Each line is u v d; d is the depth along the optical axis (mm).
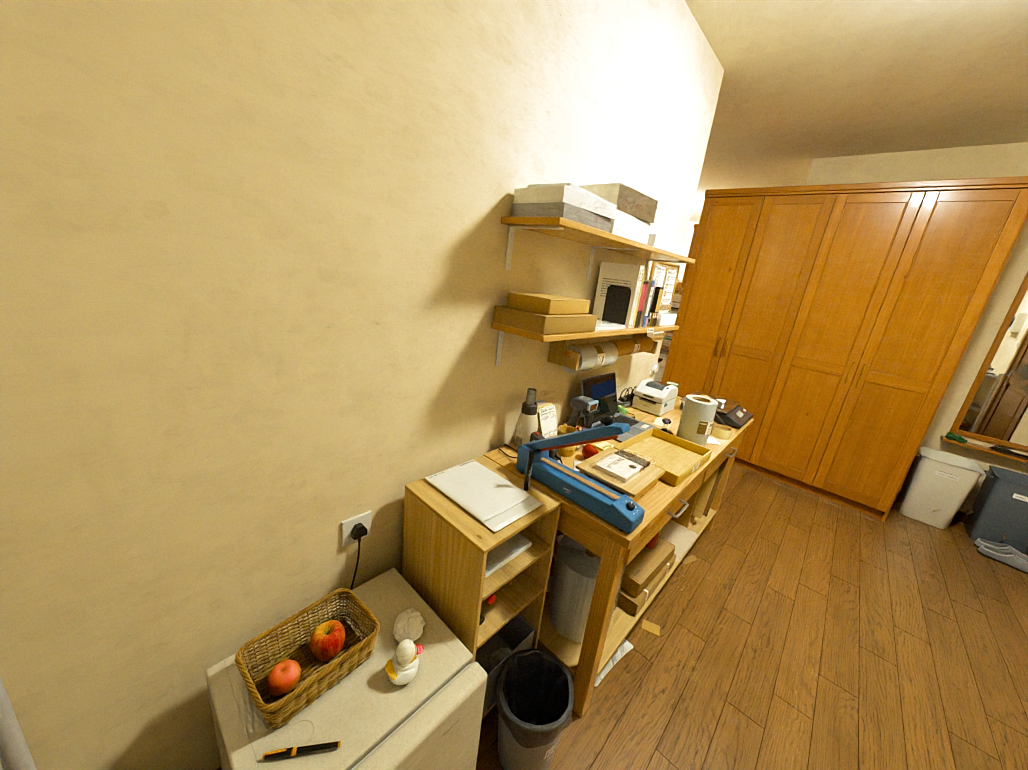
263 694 807
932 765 1272
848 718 1386
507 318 1228
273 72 695
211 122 653
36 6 501
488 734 1207
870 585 2077
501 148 1117
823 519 2667
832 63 1896
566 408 1820
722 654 1573
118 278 624
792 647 1644
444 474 1206
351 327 935
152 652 812
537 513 1087
